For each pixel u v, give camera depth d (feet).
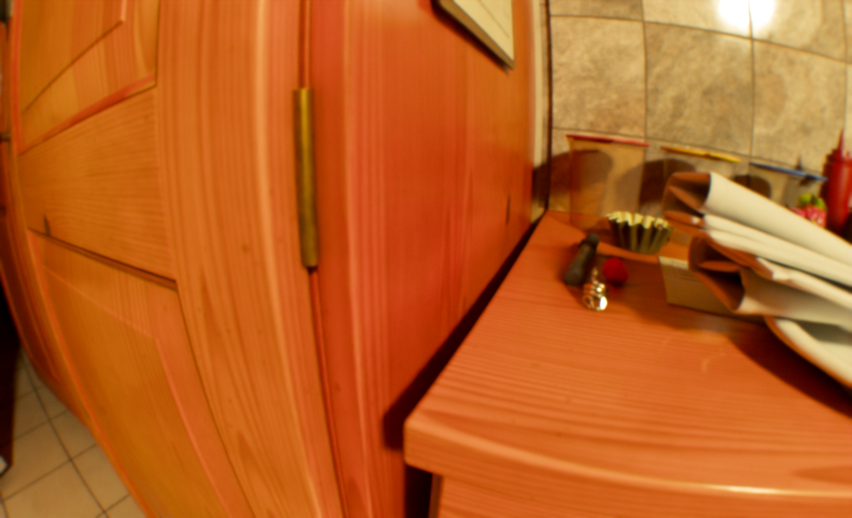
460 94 0.781
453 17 0.644
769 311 0.485
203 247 0.498
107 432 1.387
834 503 0.200
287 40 0.403
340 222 0.489
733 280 0.686
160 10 0.418
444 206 0.776
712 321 0.705
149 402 0.851
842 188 0.873
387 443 0.692
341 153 0.459
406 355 0.708
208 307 0.535
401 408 0.728
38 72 0.750
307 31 0.433
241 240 0.457
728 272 0.678
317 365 0.569
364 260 0.525
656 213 1.702
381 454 0.674
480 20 0.777
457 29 0.722
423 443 0.495
